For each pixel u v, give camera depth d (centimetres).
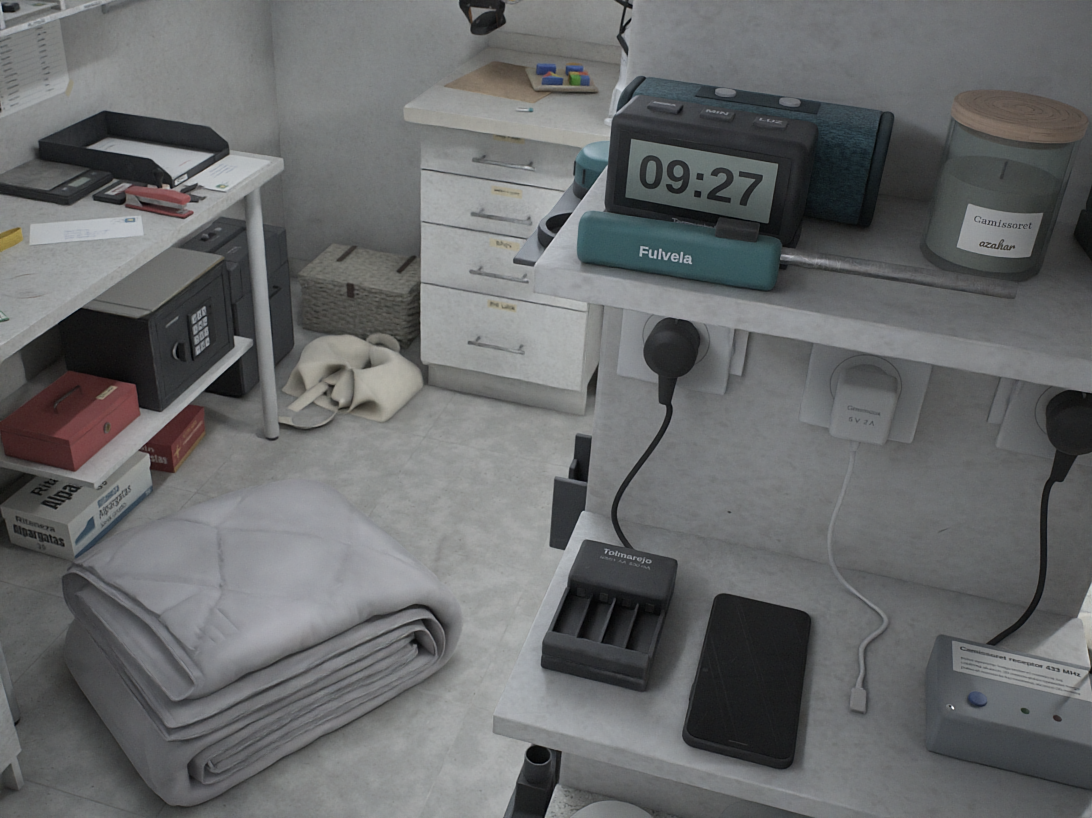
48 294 205.6
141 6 288.2
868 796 70.1
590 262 61.3
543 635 80.9
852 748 73.4
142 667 203.4
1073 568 83.9
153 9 293.4
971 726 71.2
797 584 87.3
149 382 261.1
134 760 205.9
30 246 222.7
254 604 205.7
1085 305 60.8
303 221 387.4
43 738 218.1
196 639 199.0
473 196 297.9
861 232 67.9
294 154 375.3
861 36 69.6
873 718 75.8
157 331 256.7
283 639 201.7
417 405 330.8
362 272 360.0
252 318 322.7
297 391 332.4
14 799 205.7
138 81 293.3
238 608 204.4
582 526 92.1
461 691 235.3
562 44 329.9
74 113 271.1
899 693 77.9
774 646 79.9
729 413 85.6
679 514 91.6
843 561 89.4
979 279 57.0
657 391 86.4
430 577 228.3
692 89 70.1
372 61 351.1
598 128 275.3
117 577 212.4
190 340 270.9
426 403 332.0
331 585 213.4
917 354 57.6
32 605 249.6
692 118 61.5
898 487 84.7
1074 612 86.0
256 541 222.0
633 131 61.5
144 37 292.0
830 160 66.3
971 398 79.5
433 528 281.6
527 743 224.4
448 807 210.1
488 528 282.9
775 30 70.9
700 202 62.1
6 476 272.8
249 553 218.6
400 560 227.7
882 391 75.8
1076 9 65.5
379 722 226.8
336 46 351.9
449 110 280.9
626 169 62.7
